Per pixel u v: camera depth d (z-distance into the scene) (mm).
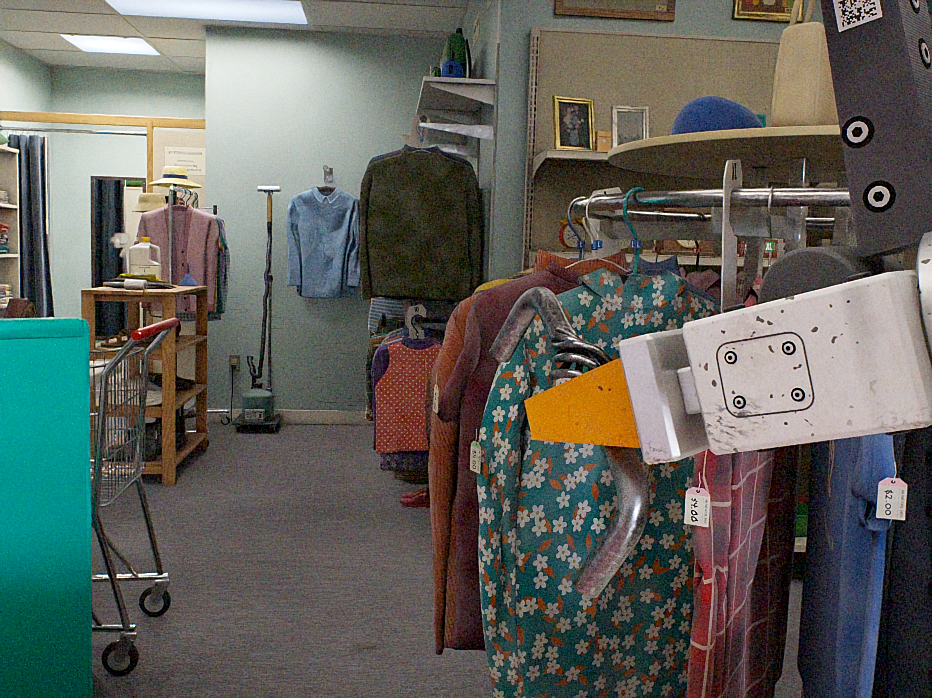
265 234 6216
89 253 7838
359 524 4063
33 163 6670
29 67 7199
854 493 1055
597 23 3770
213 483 4689
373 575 3428
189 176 6812
